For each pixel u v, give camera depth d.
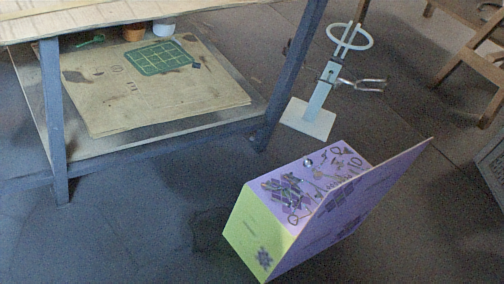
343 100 1.792
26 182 1.263
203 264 1.270
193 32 1.788
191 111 1.421
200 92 1.482
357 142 1.621
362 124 1.692
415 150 0.987
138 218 1.378
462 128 1.691
